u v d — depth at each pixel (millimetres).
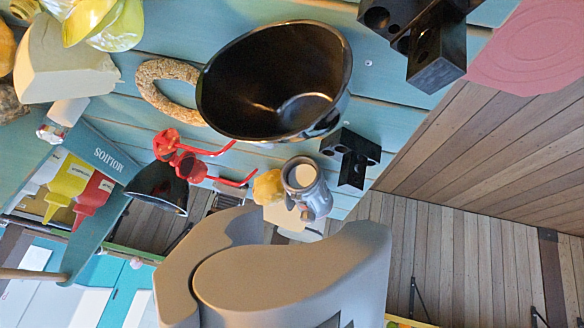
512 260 2255
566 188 1750
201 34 274
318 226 1855
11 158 475
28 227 2271
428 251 2268
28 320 3764
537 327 2071
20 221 1821
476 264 2239
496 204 2171
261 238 202
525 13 468
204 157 570
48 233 2257
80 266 643
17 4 246
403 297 2136
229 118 273
